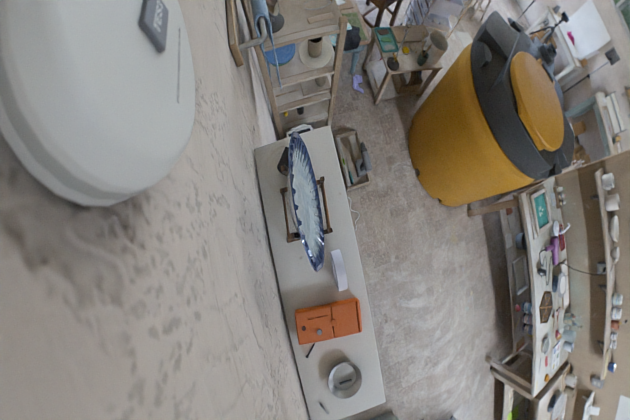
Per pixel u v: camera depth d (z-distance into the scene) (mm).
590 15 994
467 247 1903
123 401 61
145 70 65
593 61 1246
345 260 498
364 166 1701
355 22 1584
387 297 1868
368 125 2003
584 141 1806
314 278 494
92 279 64
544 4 1750
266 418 219
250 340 245
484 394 1753
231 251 253
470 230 1918
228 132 333
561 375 999
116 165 57
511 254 1659
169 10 84
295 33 874
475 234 1914
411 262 1894
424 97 2038
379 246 1907
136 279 93
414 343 1827
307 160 433
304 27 878
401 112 2019
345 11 1601
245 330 238
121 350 70
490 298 1854
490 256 1894
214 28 320
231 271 239
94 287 64
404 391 1784
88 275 62
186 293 140
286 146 520
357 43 1549
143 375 79
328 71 1155
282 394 312
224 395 150
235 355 193
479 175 1237
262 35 451
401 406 1769
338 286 433
